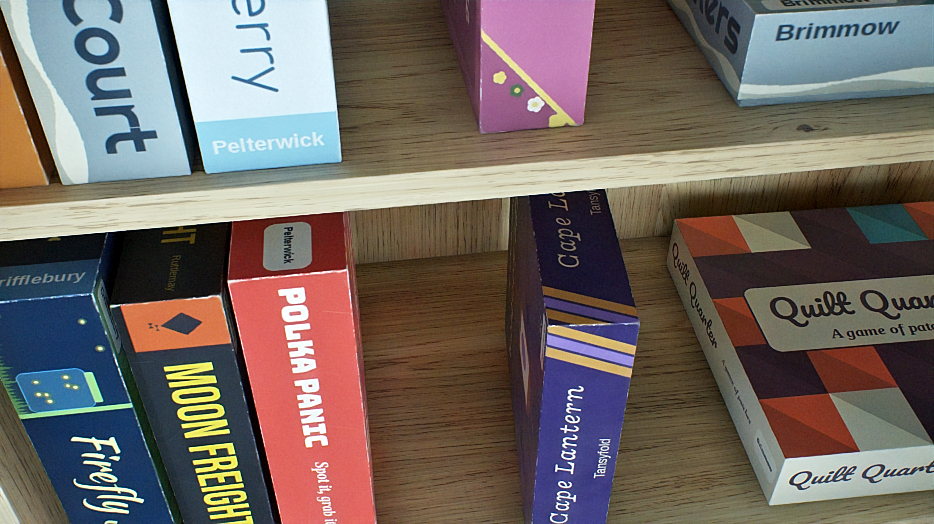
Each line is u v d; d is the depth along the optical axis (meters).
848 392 0.675
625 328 0.490
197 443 0.529
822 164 0.434
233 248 0.473
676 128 0.431
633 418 0.733
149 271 0.475
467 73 0.448
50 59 0.358
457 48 0.476
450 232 0.870
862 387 0.679
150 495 0.552
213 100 0.380
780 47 0.423
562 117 0.428
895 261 0.788
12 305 0.445
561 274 0.518
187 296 0.460
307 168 0.406
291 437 0.536
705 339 0.773
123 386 0.490
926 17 0.423
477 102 0.423
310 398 0.517
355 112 0.442
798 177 0.889
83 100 0.371
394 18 0.519
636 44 0.495
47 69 0.361
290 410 0.521
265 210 0.404
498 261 0.881
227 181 0.398
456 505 0.671
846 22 0.419
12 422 0.514
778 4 0.419
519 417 0.677
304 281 0.461
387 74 0.470
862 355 0.704
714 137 0.425
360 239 0.860
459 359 0.782
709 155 0.421
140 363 0.483
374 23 0.515
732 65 0.441
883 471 0.652
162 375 0.490
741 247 0.803
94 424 0.506
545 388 0.518
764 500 0.674
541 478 0.573
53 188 0.395
